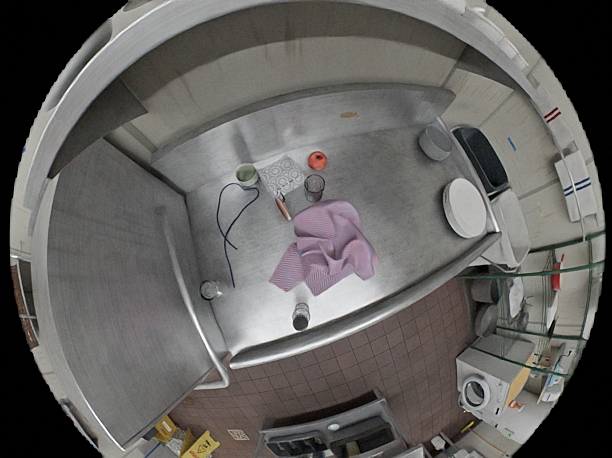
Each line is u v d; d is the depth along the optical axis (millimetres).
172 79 242
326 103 489
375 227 635
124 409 90
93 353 102
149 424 114
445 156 650
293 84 424
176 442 949
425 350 1330
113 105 144
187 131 430
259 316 582
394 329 1376
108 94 116
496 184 885
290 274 602
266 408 1233
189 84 285
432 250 622
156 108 290
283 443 919
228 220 637
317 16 202
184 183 591
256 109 436
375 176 670
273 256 617
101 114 118
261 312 585
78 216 148
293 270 606
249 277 604
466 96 540
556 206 376
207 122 432
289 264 608
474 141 945
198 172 577
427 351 1327
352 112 560
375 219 640
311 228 630
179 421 1109
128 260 280
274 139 588
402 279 604
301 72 385
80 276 135
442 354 1312
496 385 603
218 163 585
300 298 594
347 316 584
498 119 653
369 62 379
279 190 651
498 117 642
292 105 459
